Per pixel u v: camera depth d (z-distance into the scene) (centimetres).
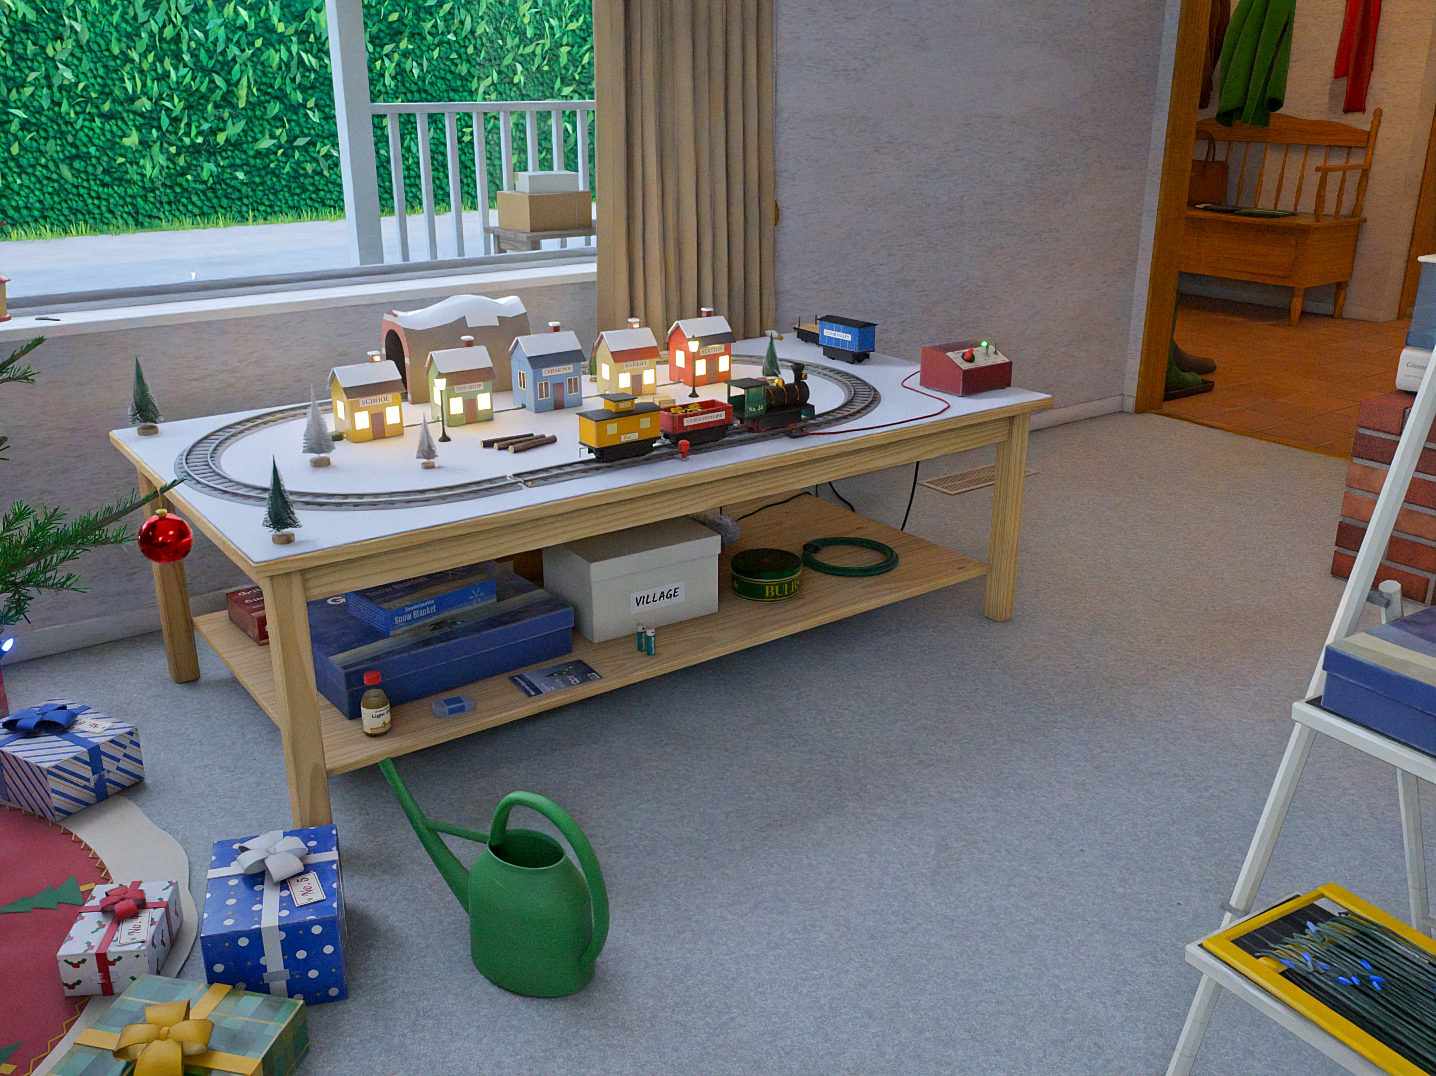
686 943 162.3
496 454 205.1
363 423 211.1
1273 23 550.1
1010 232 364.9
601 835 185.3
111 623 247.0
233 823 188.2
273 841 158.7
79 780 189.1
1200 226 578.6
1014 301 373.9
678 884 174.1
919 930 164.8
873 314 342.7
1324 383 454.1
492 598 213.6
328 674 195.6
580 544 222.5
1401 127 540.6
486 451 206.7
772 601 236.2
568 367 230.9
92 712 200.5
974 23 335.2
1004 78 347.0
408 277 272.8
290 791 178.1
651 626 214.4
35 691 228.2
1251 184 599.7
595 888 147.2
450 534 174.7
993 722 217.5
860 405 233.1
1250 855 131.3
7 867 176.5
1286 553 293.8
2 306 140.1
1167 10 376.8
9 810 190.2
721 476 199.9
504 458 203.0
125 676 233.9
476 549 182.7
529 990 152.4
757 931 164.6
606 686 205.7
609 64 263.8
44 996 152.2
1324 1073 141.3
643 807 192.3
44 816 188.3
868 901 170.5
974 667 237.5
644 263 282.3
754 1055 143.8
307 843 162.0
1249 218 555.4
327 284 263.2
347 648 197.7
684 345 247.5
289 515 165.2
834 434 216.4
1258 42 558.4
